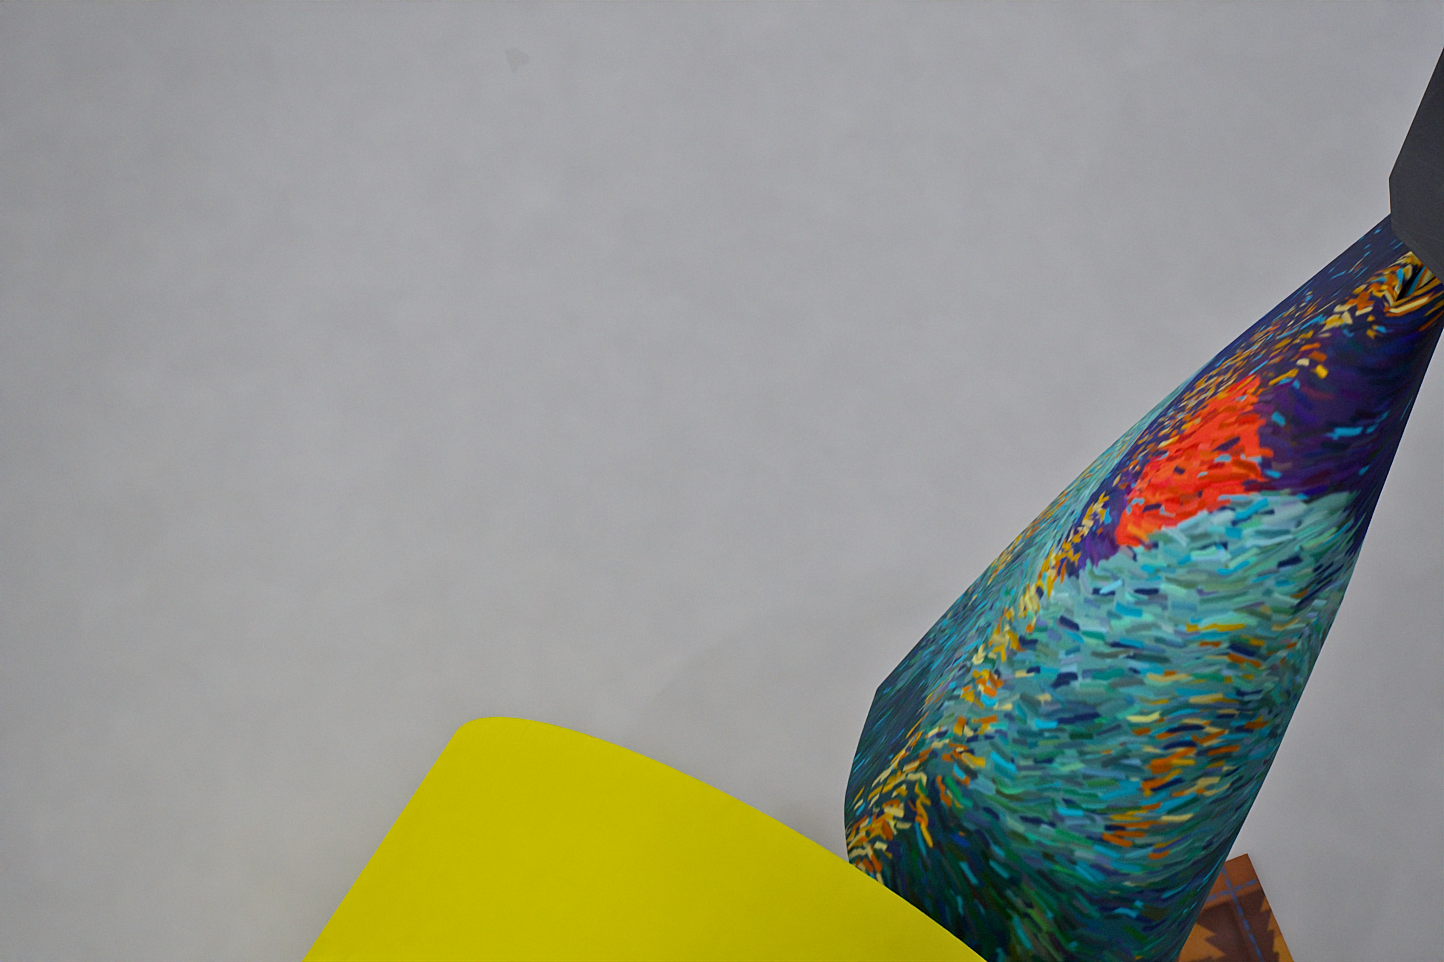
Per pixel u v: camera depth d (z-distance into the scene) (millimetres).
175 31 587
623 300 579
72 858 528
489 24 597
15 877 526
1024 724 435
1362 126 615
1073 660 428
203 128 581
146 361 562
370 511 558
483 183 584
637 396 573
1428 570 582
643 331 578
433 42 594
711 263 585
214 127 581
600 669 553
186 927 527
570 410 570
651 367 575
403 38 593
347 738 542
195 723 540
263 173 579
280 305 570
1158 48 615
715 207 589
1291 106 614
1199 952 548
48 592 545
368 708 545
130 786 534
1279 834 559
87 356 561
